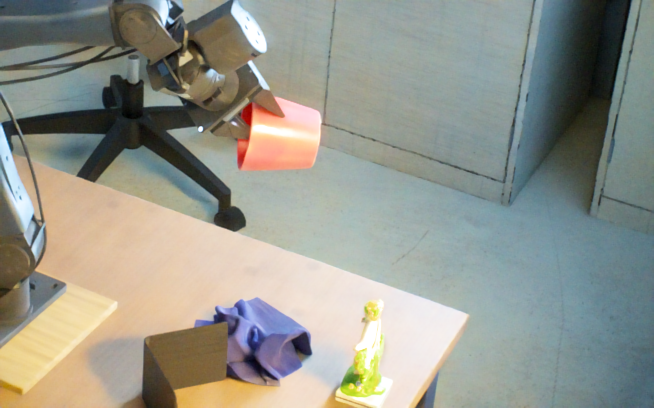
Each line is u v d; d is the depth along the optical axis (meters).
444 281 3.225
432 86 3.461
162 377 1.836
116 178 3.488
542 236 3.402
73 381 1.946
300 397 1.950
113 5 1.768
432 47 3.419
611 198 3.449
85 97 3.806
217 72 1.805
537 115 3.495
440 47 3.409
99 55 1.892
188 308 2.097
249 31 1.790
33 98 3.783
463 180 3.526
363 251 3.301
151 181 3.487
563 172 3.651
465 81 3.414
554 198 3.545
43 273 2.106
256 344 1.998
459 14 3.351
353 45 3.518
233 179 3.519
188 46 1.808
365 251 3.302
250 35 1.786
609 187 3.435
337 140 3.652
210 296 2.124
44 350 1.976
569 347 3.056
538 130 3.549
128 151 3.595
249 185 3.502
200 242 2.237
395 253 3.303
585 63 3.818
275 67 3.651
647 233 3.437
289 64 3.628
